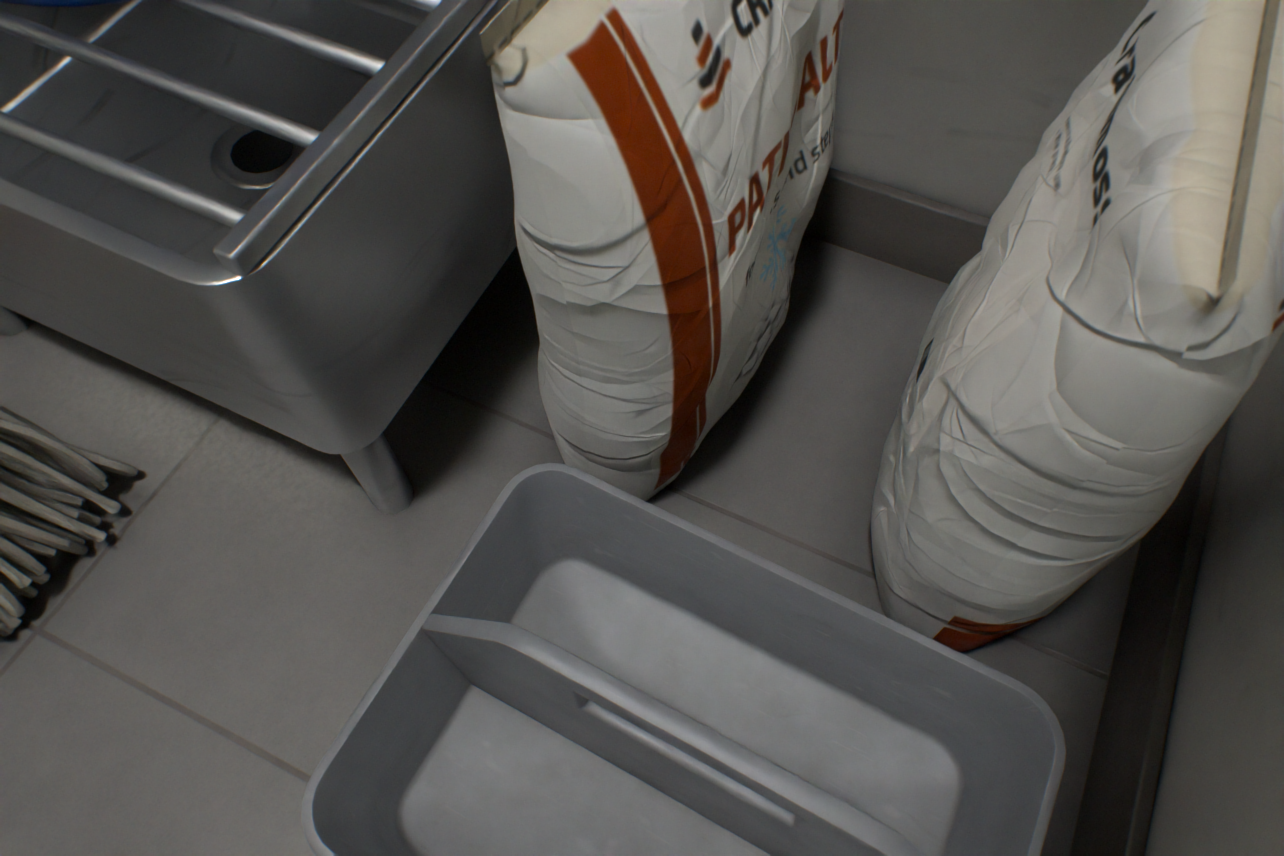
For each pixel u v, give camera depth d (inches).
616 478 24.74
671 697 24.28
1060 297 14.50
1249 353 12.33
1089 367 13.51
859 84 26.80
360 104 17.02
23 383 29.67
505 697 23.16
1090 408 13.86
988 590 20.29
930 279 31.31
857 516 26.94
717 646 24.95
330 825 19.37
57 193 26.82
